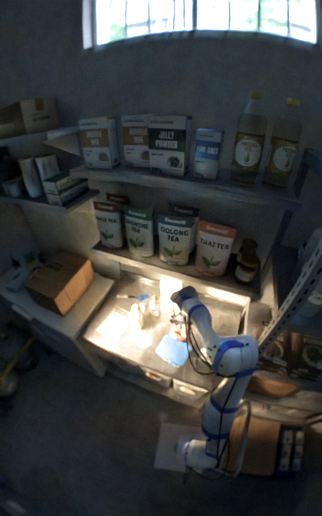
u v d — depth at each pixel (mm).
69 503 741
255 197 562
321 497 486
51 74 756
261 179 695
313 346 790
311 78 471
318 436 1045
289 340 921
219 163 640
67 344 1275
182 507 814
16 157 1196
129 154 751
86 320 1205
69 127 873
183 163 647
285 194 590
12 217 1479
